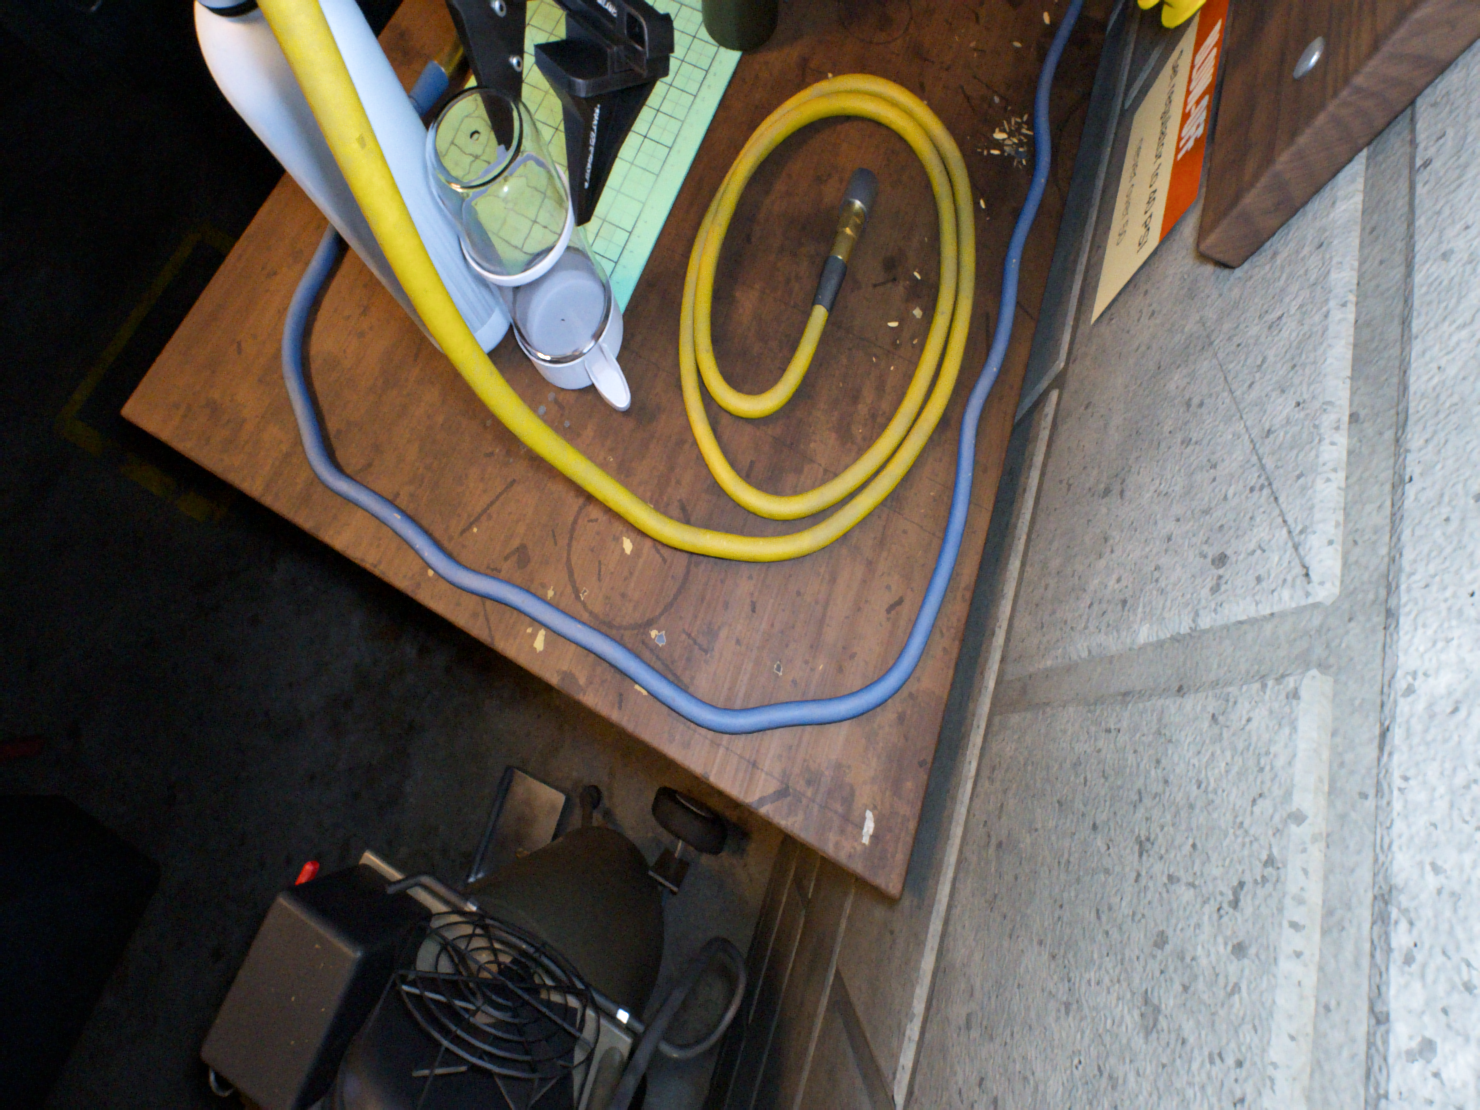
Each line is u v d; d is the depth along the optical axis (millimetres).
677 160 431
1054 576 292
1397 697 116
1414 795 108
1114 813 189
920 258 409
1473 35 142
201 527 1317
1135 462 249
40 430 1387
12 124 1647
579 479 288
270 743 1190
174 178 1589
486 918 440
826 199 424
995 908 245
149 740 1194
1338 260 171
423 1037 327
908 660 323
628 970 660
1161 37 393
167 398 385
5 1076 947
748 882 1113
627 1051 416
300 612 1263
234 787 1168
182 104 1661
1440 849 102
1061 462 330
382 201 164
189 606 1269
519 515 361
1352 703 129
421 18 478
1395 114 160
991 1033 218
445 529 359
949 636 338
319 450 363
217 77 225
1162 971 151
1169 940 152
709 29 457
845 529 345
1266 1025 121
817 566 350
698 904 1104
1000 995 221
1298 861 126
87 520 1325
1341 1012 112
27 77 1695
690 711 317
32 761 1186
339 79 141
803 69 458
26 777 1177
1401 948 103
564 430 376
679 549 354
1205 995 137
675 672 334
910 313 397
